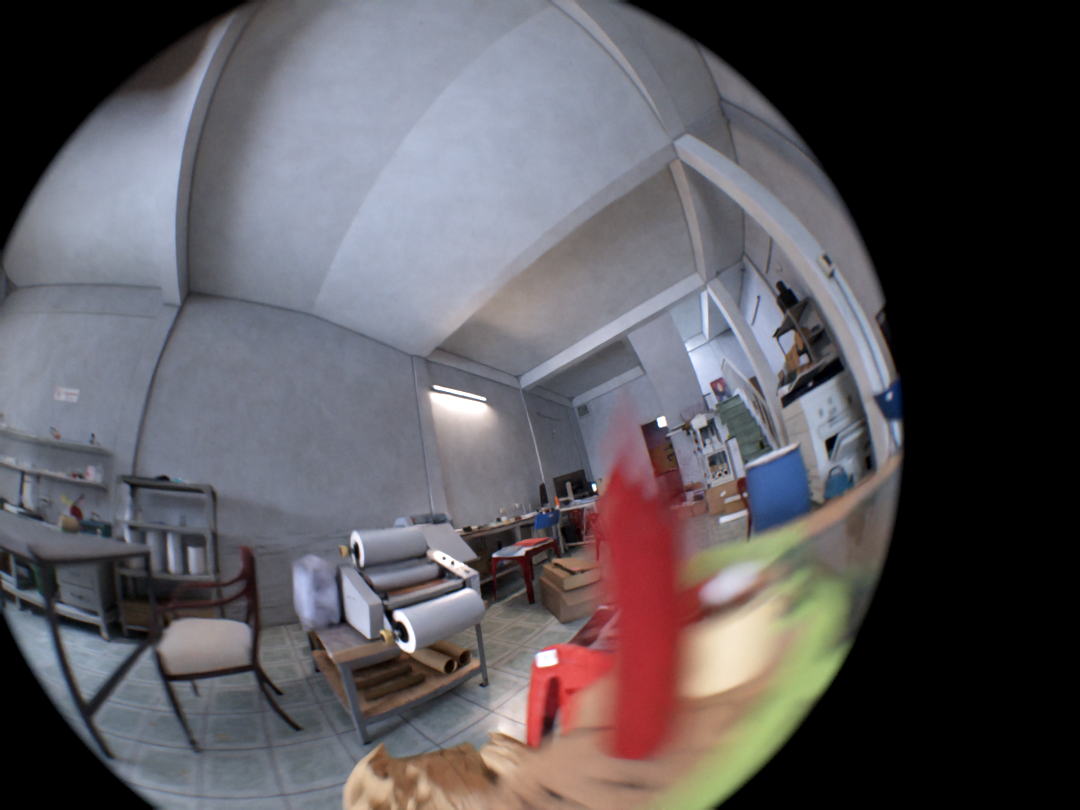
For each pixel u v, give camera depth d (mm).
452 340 4440
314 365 3123
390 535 1171
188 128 543
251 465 2310
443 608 829
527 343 4750
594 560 2857
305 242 2275
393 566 1171
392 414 3597
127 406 1546
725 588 119
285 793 219
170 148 594
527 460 5156
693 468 4629
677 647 64
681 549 79
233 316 2601
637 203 1911
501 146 1472
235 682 828
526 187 1821
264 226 1929
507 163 1621
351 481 2926
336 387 3217
